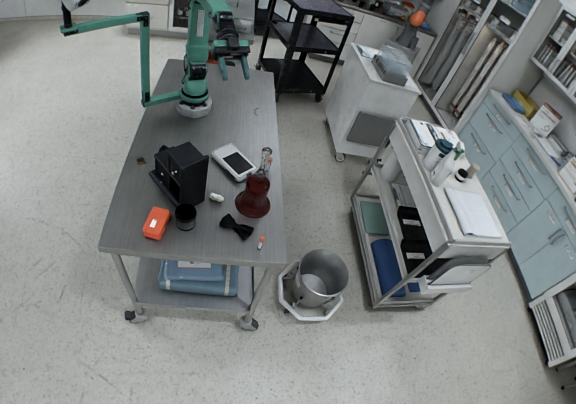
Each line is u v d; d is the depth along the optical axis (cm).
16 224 176.7
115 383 140.7
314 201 254.3
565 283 194.4
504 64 275.1
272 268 117.0
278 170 137.7
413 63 419.3
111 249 97.8
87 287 168.3
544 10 220.7
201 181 107.8
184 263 149.9
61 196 200.0
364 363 180.7
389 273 197.7
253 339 176.2
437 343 198.9
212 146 137.5
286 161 275.4
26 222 180.1
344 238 238.3
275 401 156.3
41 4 340.1
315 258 189.6
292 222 236.2
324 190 264.5
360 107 241.2
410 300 193.8
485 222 149.4
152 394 142.9
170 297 150.6
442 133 183.6
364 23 372.1
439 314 214.3
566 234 206.0
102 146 237.4
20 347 133.8
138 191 113.8
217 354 165.8
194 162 97.9
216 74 175.2
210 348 166.9
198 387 151.7
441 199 152.7
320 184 267.8
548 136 272.2
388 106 241.0
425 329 204.2
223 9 93.4
